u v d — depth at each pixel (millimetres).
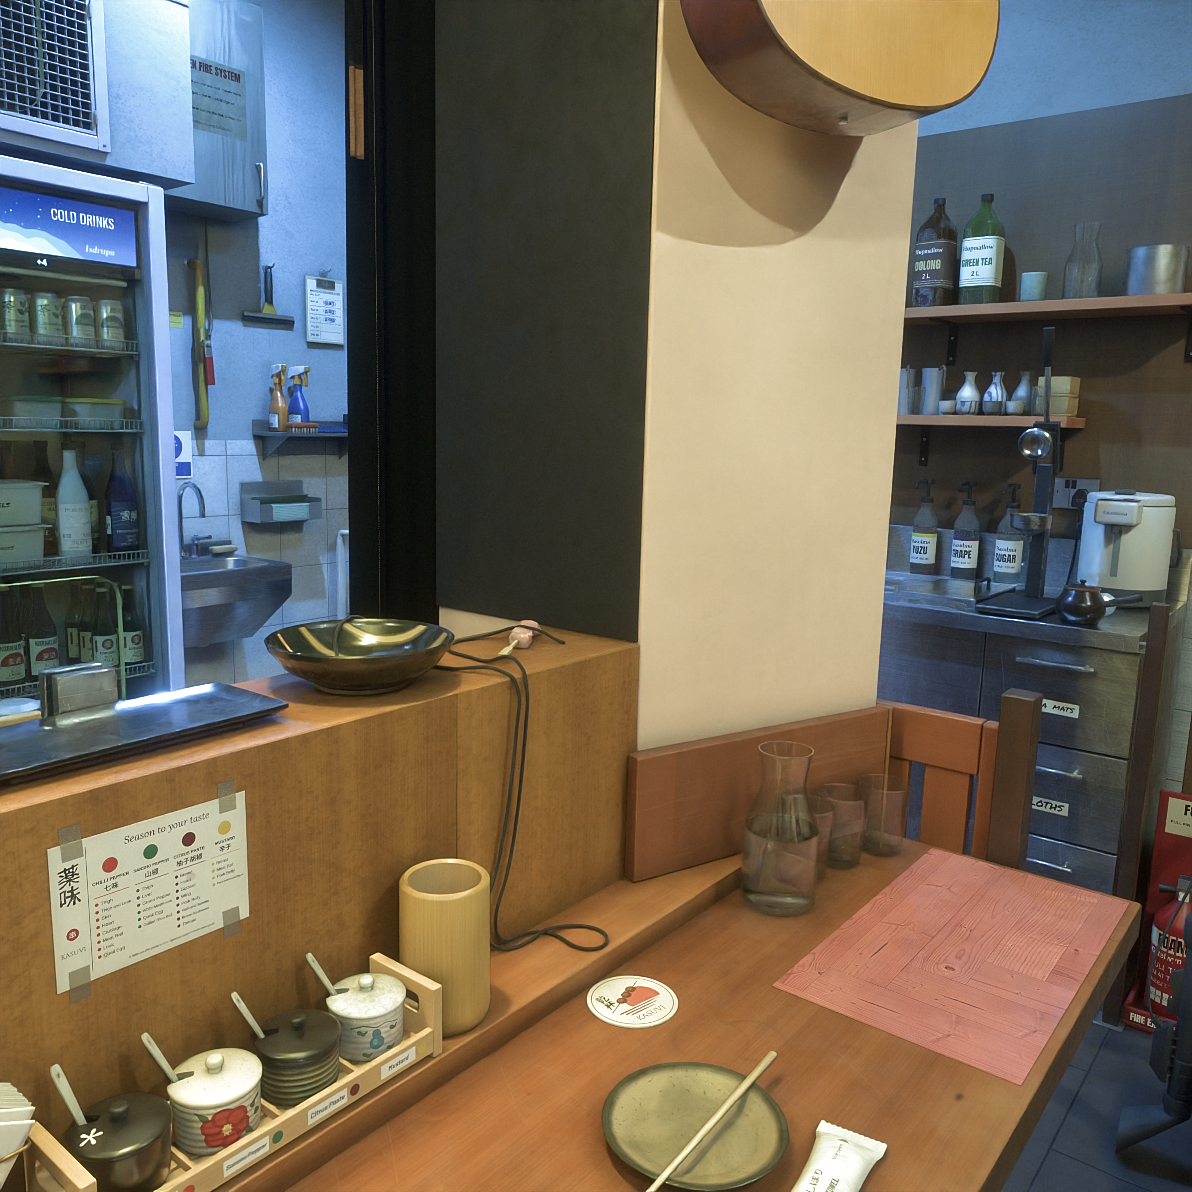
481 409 1352
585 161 1199
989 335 2950
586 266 1216
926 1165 822
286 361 3496
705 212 1190
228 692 927
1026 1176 1835
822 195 1283
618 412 1211
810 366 1316
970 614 2442
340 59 3518
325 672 934
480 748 1033
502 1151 826
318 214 3525
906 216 1369
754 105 1114
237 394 3366
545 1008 1015
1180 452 2683
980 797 1462
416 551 1563
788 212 1257
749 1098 875
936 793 1510
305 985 892
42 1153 685
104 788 726
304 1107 791
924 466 3114
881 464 1416
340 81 3528
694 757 1275
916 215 3041
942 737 1487
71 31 2309
